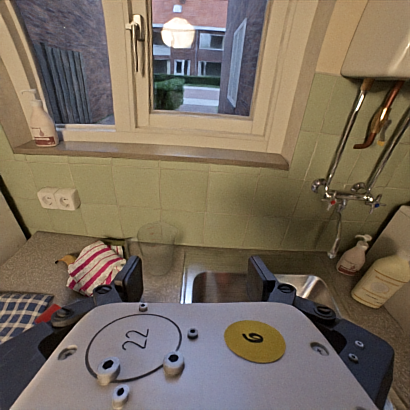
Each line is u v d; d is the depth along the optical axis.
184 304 0.090
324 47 0.465
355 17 0.435
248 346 0.062
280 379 0.051
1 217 0.674
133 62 0.544
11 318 0.516
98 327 0.072
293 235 0.781
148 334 0.068
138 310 0.084
